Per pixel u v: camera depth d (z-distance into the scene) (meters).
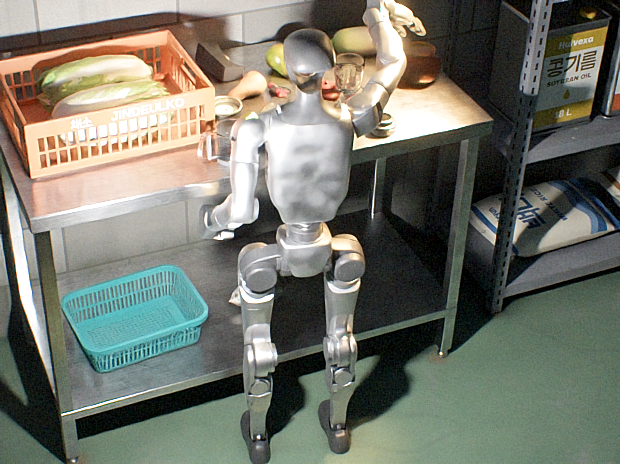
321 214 2.782
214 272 3.620
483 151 4.071
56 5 3.098
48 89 2.917
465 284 3.949
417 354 3.655
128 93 2.844
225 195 3.703
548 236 3.866
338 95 3.123
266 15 3.387
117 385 3.201
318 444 3.330
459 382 3.558
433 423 3.414
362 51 3.330
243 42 3.407
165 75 3.190
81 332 3.367
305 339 3.381
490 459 3.306
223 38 3.371
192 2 3.262
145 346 3.239
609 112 3.619
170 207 3.639
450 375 3.582
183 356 3.305
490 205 3.991
